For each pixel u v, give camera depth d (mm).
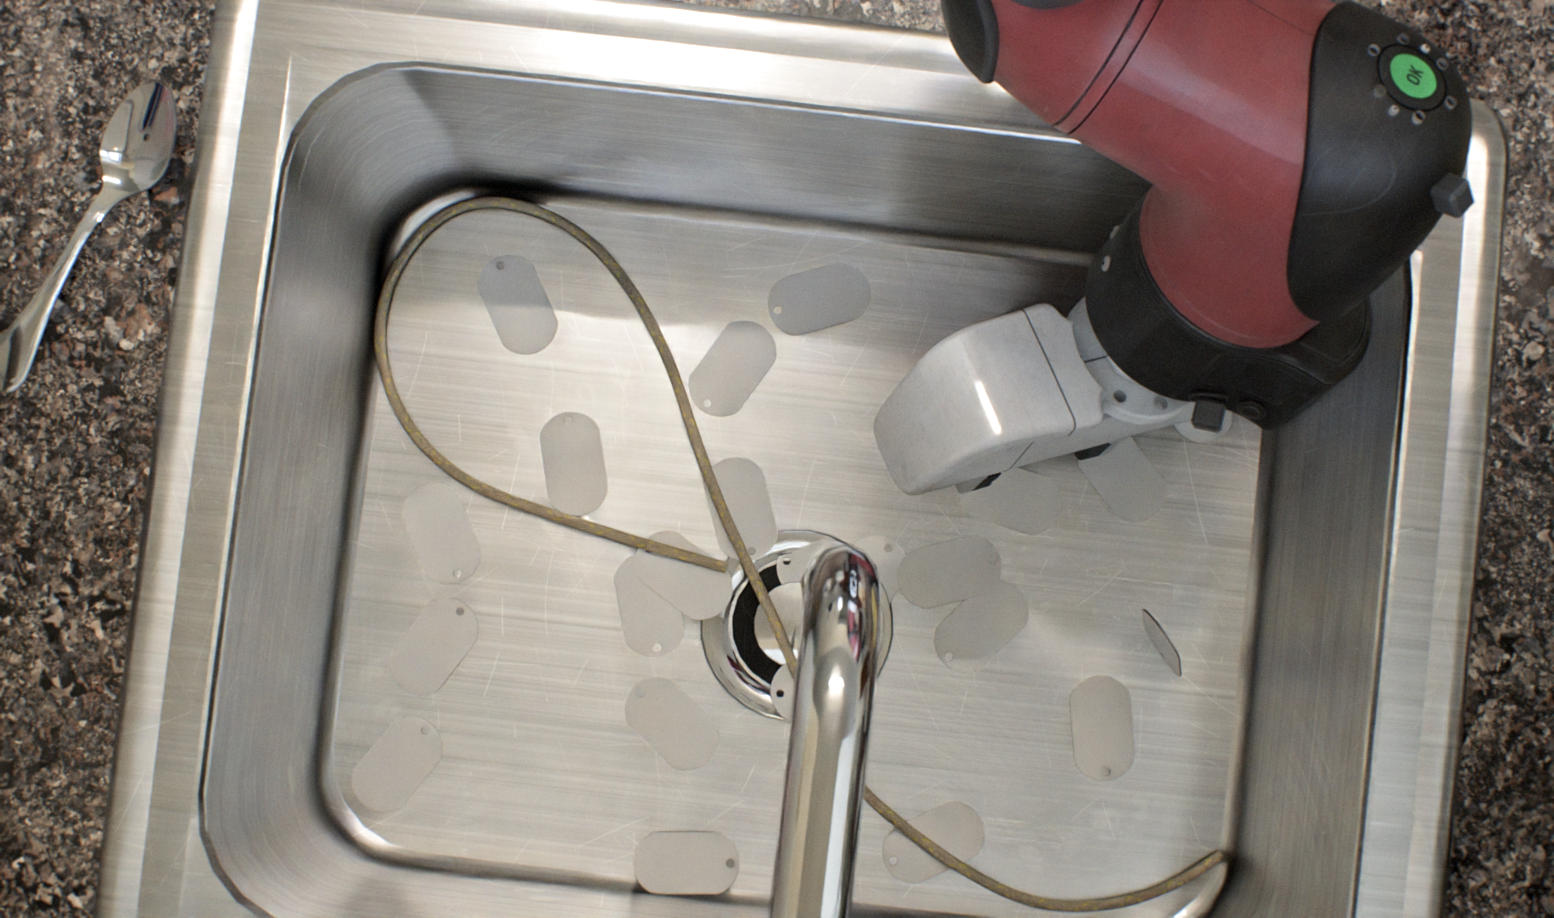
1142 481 1078
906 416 934
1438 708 897
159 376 910
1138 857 1064
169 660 897
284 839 983
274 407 935
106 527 904
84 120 919
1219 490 1079
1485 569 906
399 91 948
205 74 921
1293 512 1035
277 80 918
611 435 1079
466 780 1065
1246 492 1079
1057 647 1072
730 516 1070
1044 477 1078
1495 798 898
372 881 1005
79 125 918
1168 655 1050
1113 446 1049
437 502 1075
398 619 1071
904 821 1059
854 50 919
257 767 964
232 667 914
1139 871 1063
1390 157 764
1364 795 898
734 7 924
